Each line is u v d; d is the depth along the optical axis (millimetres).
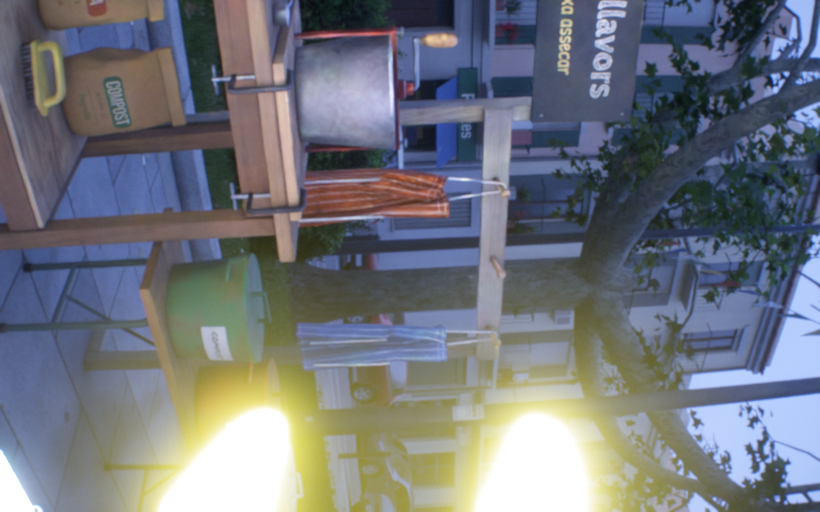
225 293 1994
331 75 1621
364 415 4057
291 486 2605
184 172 3881
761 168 9896
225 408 2221
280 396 2313
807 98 5640
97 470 2609
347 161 4816
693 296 10315
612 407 4096
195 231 1747
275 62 1461
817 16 6153
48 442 2225
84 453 2506
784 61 6992
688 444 6770
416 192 2156
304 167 1780
